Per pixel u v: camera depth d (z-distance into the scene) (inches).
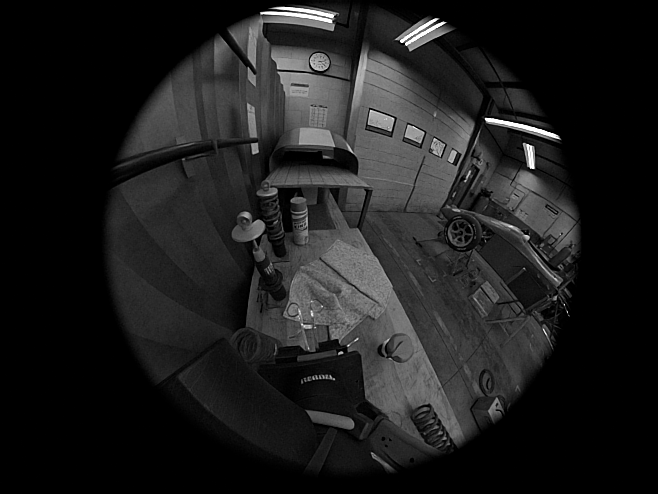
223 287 12.66
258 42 8.30
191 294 7.01
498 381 19.51
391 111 63.54
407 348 9.83
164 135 3.54
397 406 8.08
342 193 95.53
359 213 110.67
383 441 3.05
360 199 104.28
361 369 3.76
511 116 55.57
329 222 51.01
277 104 36.29
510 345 30.00
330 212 58.46
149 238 3.95
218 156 11.55
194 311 6.55
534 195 79.59
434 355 34.59
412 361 12.28
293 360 3.79
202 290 8.83
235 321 12.84
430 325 44.56
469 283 64.43
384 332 15.47
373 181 95.60
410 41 23.91
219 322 9.36
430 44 29.21
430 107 63.75
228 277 13.94
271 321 14.54
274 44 25.33
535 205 80.57
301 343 13.25
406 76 47.48
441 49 30.46
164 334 3.30
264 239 25.99
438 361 32.57
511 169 104.05
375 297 19.02
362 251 27.32
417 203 124.95
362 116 63.81
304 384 2.64
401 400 8.59
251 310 14.93
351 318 16.59
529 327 33.94
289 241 26.72
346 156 46.41
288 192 65.73
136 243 2.89
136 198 2.86
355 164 39.65
